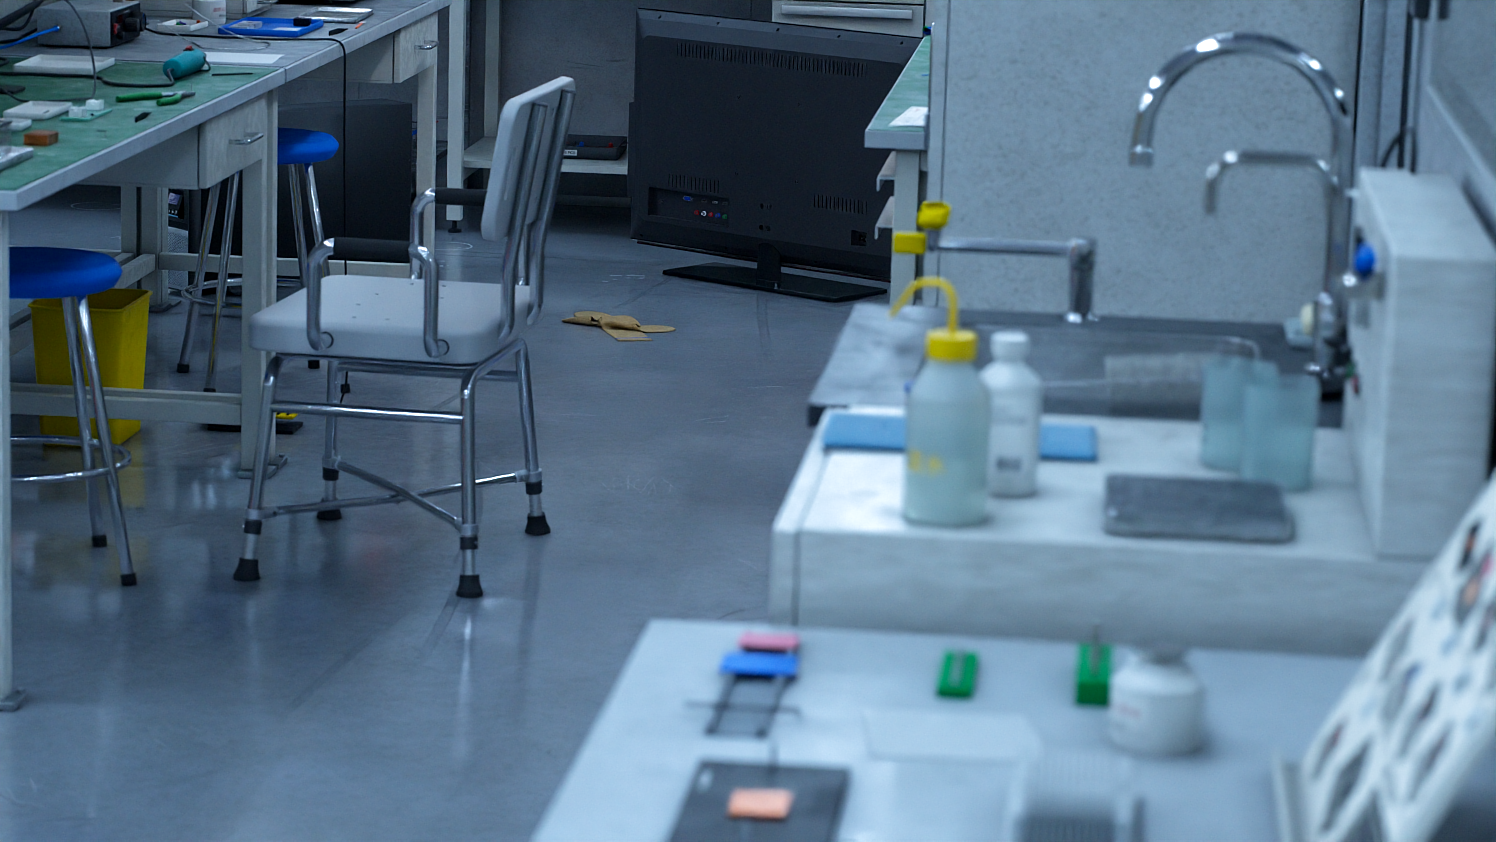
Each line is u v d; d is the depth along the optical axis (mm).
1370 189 3589
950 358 3292
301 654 6238
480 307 6815
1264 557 3255
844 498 3410
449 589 6699
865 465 3553
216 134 6969
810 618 3305
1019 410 3417
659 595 6703
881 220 6537
